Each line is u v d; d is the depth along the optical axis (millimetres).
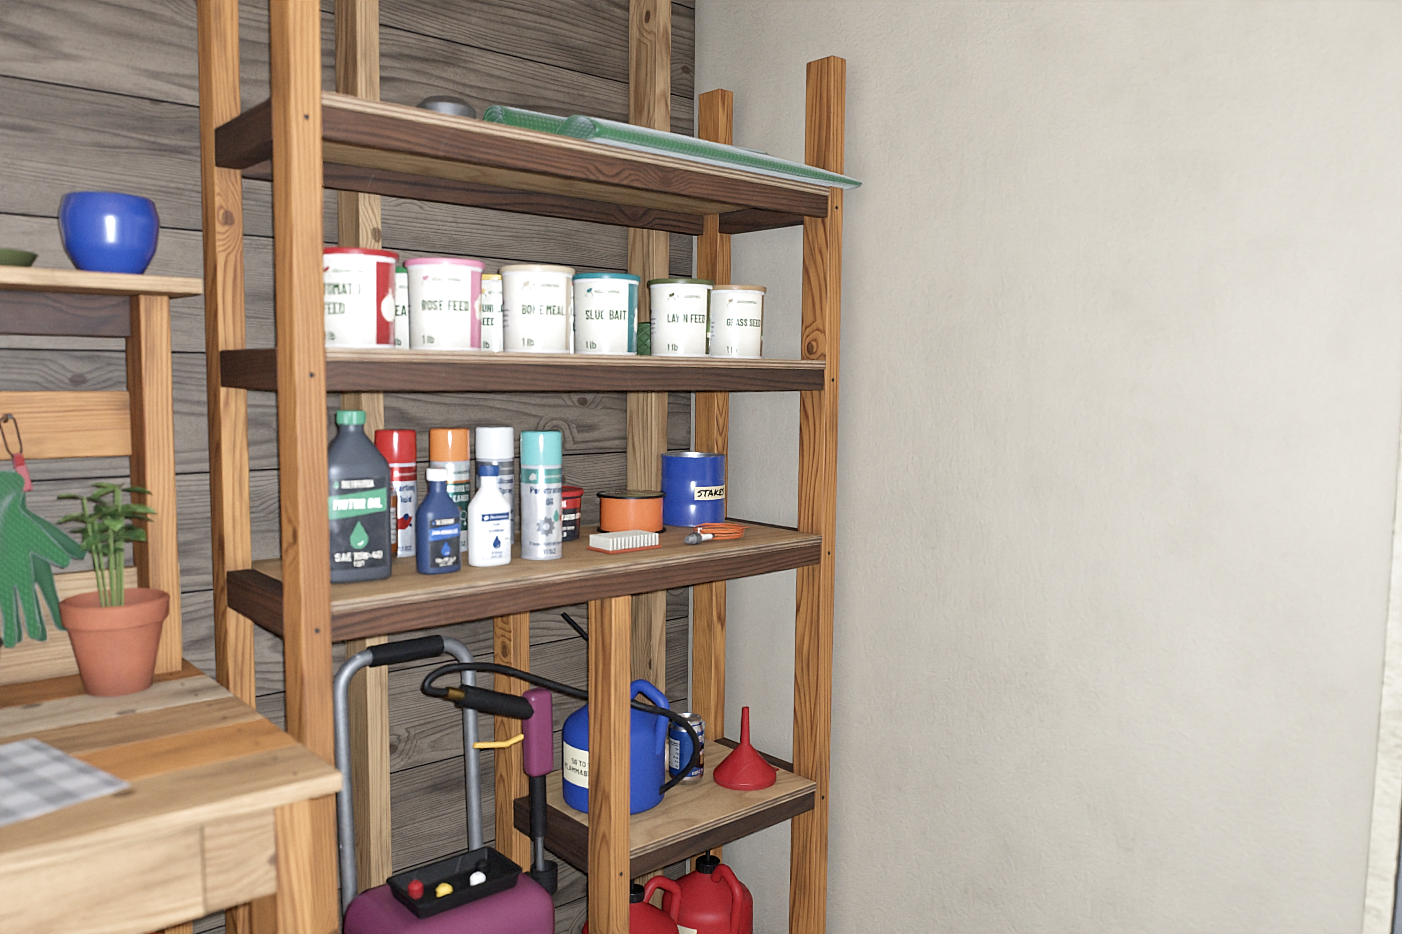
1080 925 1644
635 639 2188
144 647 1349
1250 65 1391
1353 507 1326
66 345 1496
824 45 1949
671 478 2019
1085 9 1561
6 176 1432
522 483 1638
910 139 1814
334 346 1371
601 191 1854
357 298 1365
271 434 1698
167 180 1567
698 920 2012
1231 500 1439
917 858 1882
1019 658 1704
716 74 2173
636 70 2090
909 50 1805
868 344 1907
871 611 1934
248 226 1649
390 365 1353
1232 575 1443
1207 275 1448
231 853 1063
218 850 1054
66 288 1307
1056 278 1620
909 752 1884
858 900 1993
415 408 1861
